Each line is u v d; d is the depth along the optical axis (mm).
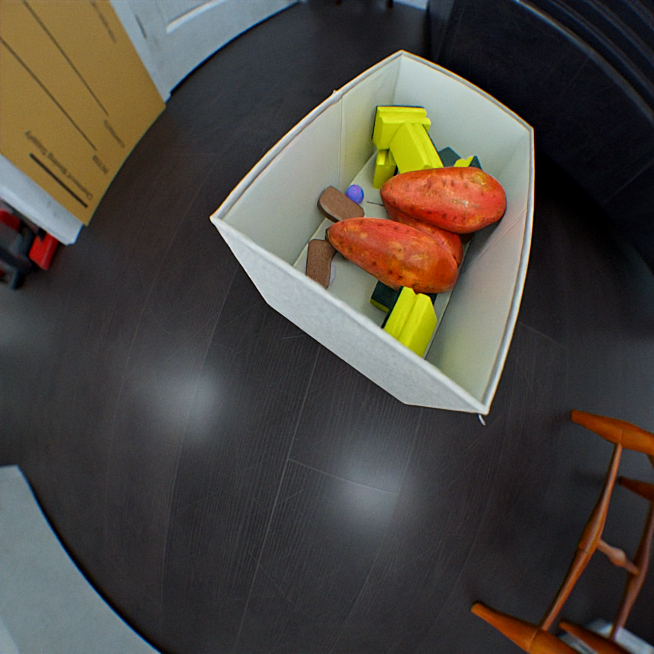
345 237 299
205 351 373
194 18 438
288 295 244
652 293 408
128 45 279
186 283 400
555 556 258
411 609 269
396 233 279
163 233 428
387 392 358
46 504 268
